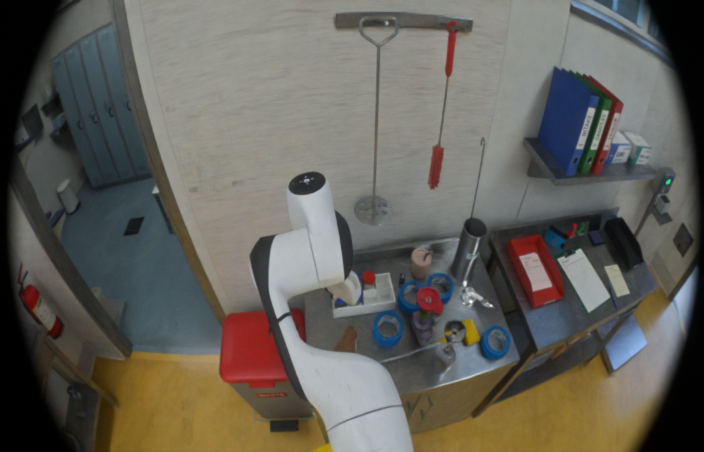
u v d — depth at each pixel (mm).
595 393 1602
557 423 1533
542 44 903
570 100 892
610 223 1409
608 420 1429
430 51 910
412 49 901
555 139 1019
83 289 1401
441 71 956
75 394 1295
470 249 1137
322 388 379
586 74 979
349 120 1029
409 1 804
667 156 1354
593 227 1380
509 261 1302
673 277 1932
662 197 1455
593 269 1233
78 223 2803
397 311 1185
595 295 1134
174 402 1680
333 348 1086
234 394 1779
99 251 2525
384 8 813
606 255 1290
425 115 1051
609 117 858
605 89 889
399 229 1369
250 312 1464
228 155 1034
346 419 347
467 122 1086
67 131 2943
